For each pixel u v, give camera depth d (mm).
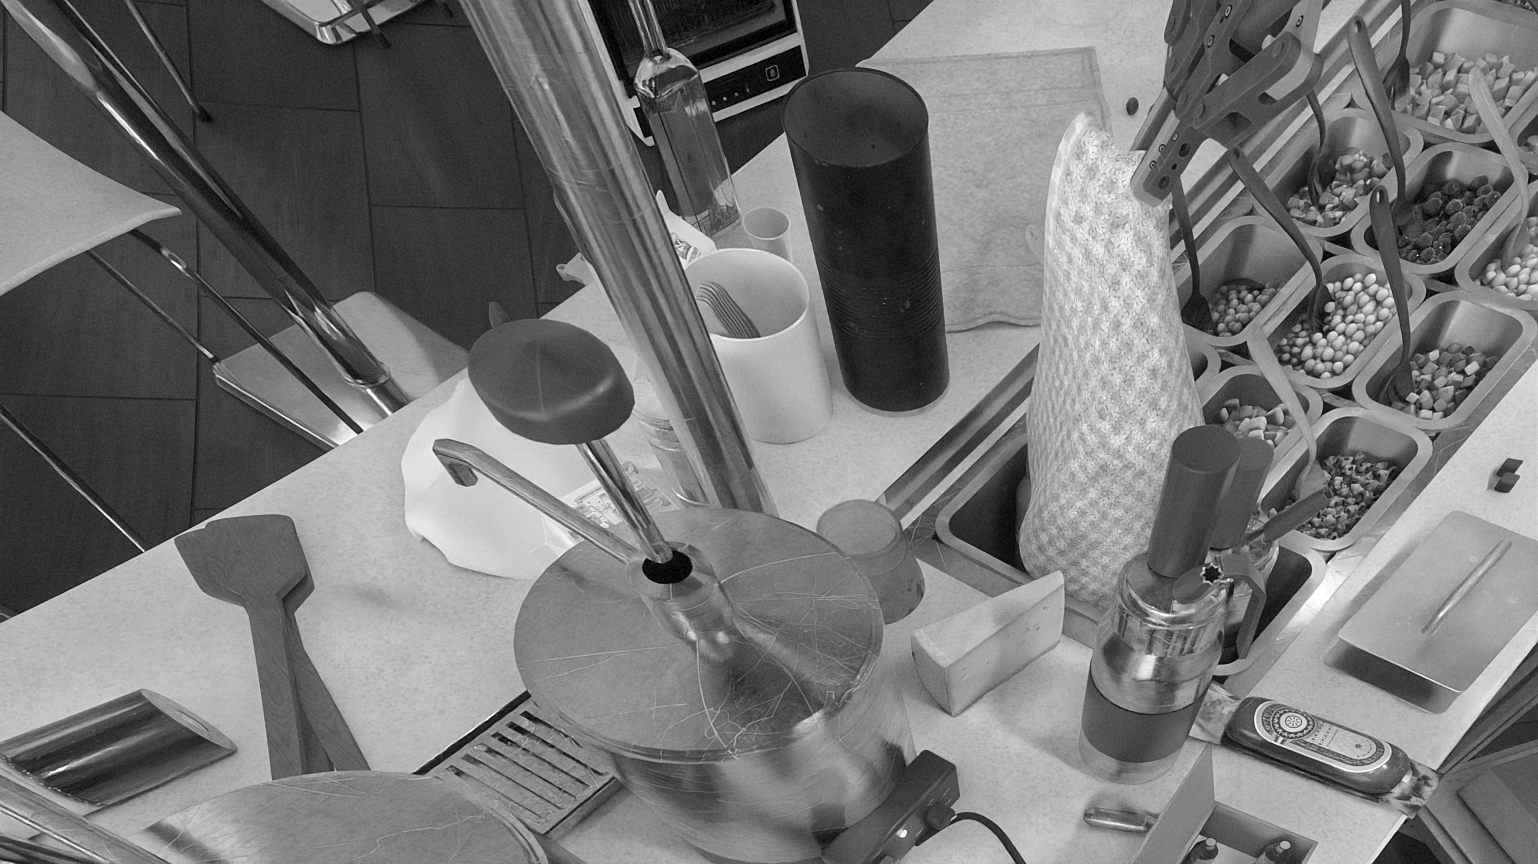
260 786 461
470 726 732
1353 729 695
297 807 454
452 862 442
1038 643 742
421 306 2166
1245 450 636
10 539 1885
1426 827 1513
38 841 689
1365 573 799
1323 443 881
